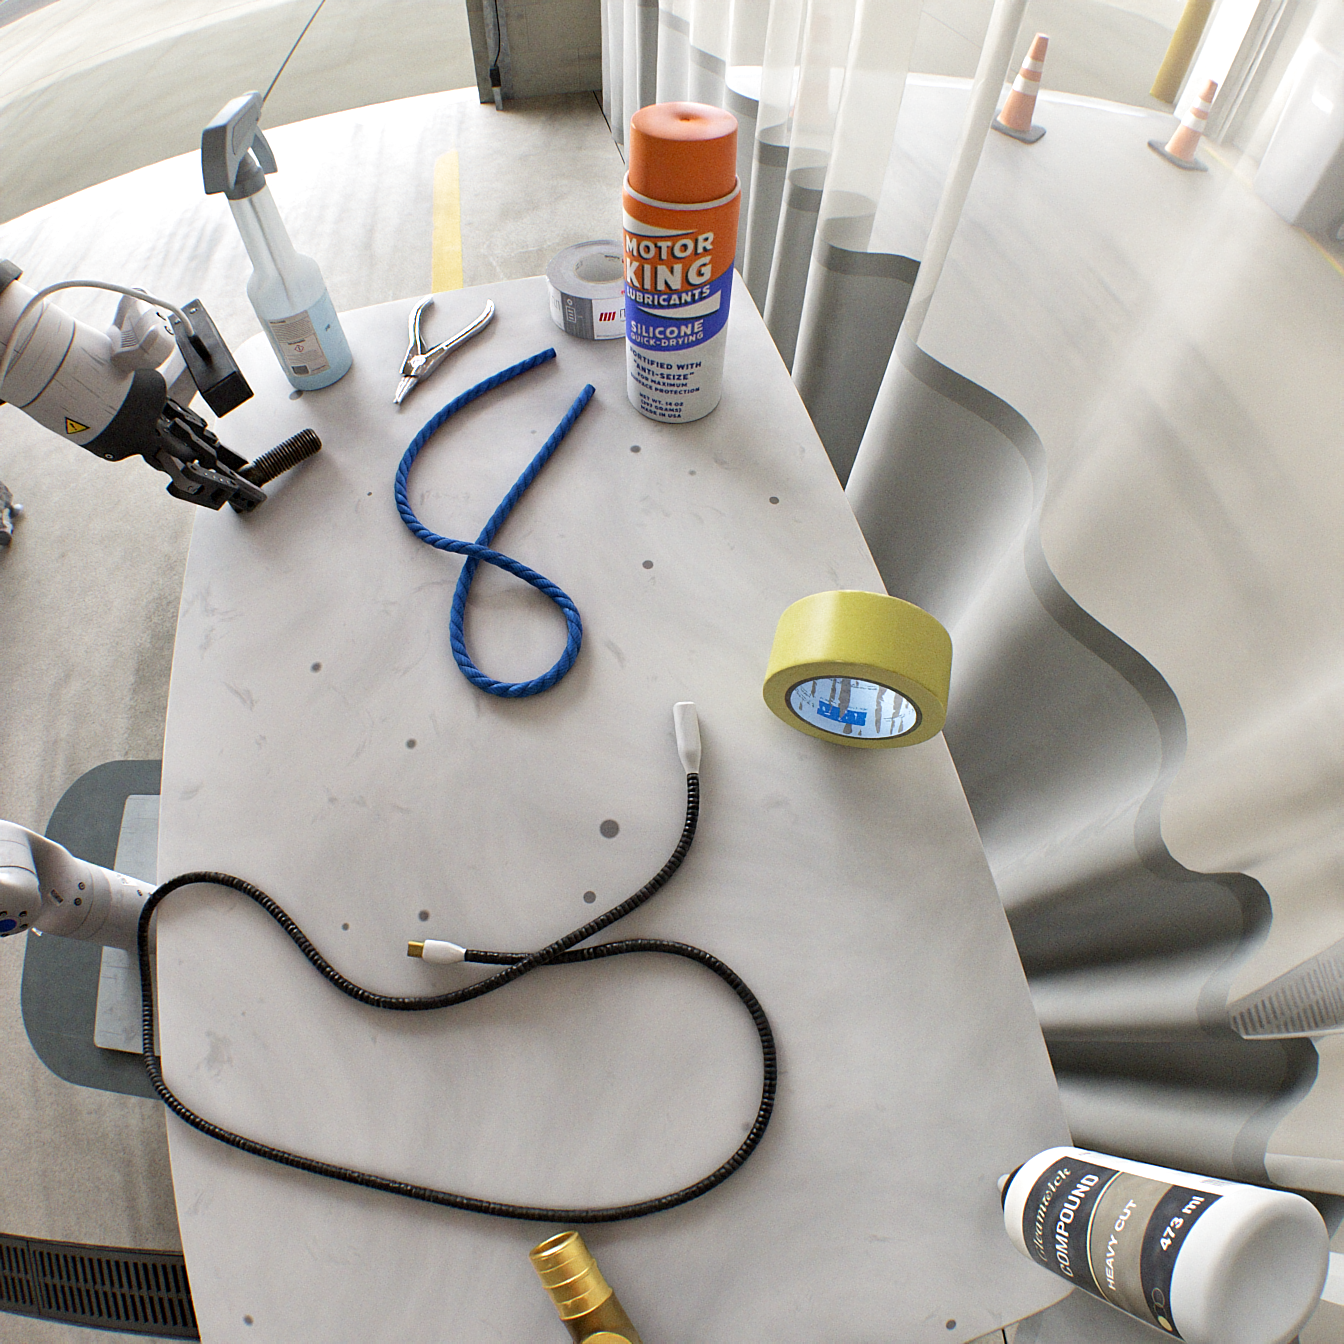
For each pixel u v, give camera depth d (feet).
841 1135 1.174
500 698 1.568
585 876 1.397
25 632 4.348
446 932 1.336
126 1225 2.696
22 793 3.791
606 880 1.394
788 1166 1.148
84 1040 2.348
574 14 7.385
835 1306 1.021
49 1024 2.358
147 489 4.962
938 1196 1.114
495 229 6.558
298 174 7.393
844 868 1.412
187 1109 1.115
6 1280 2.394
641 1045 1.250
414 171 7.258
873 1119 1.186
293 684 1.571
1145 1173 0.731
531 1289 1.032
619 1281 1.045
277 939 1.309
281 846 1.398
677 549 1.758
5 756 3.900
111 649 4.299
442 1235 1.070
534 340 2.122
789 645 1.326
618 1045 1.249
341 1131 1.147
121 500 4.915
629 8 5.075
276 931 1.316
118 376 1.250
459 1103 1.187
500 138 7.644
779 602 1.695
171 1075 1.163
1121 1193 0.716
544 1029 1.259
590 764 1.504
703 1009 1.283
